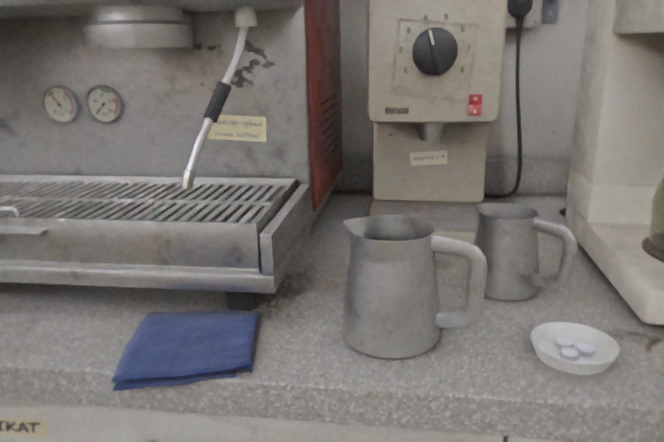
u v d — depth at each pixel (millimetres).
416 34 676
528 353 491
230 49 654
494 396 433
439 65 655
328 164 811
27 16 656
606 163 667
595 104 671
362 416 454
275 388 458
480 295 469
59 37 679
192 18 640
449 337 521
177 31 554
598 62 664
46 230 546
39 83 702
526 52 959
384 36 682
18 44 690
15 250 560
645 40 620
